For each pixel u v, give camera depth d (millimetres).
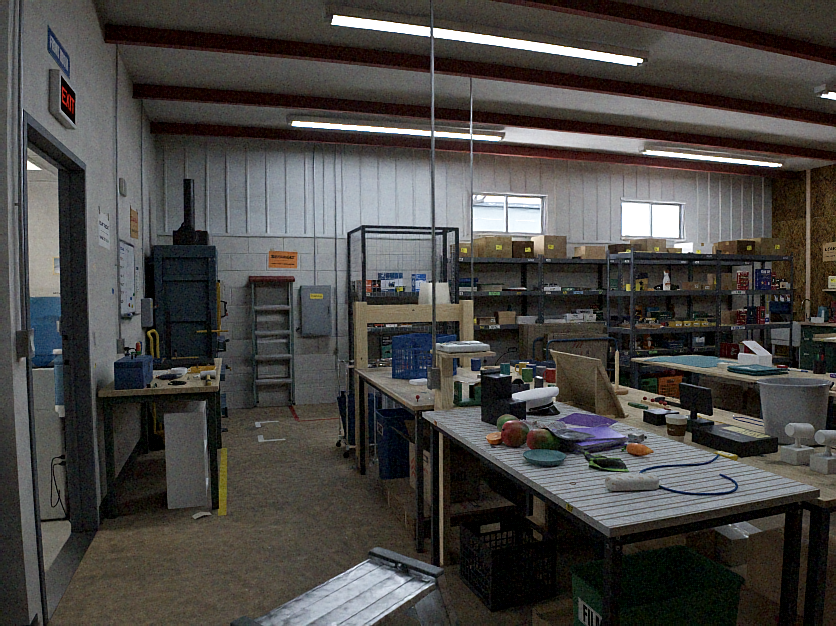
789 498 1630
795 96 5343
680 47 4293
